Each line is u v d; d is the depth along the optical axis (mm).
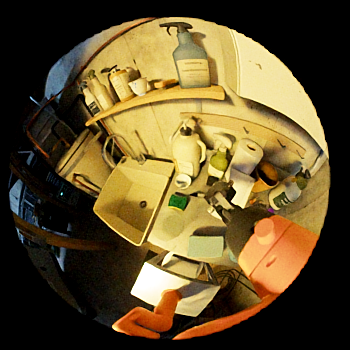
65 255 1081
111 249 1105
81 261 1039
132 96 293
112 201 849
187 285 306
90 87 306
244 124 292
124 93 267
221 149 346
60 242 388
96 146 694
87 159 607
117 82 217
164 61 188
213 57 123
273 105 60
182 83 194
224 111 308
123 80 219
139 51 141
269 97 55
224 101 269
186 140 368
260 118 236
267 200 362
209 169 496
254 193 411
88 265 999
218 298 475
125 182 978
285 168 312
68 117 624
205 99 298
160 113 440
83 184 617
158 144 671
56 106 420
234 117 303
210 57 127
